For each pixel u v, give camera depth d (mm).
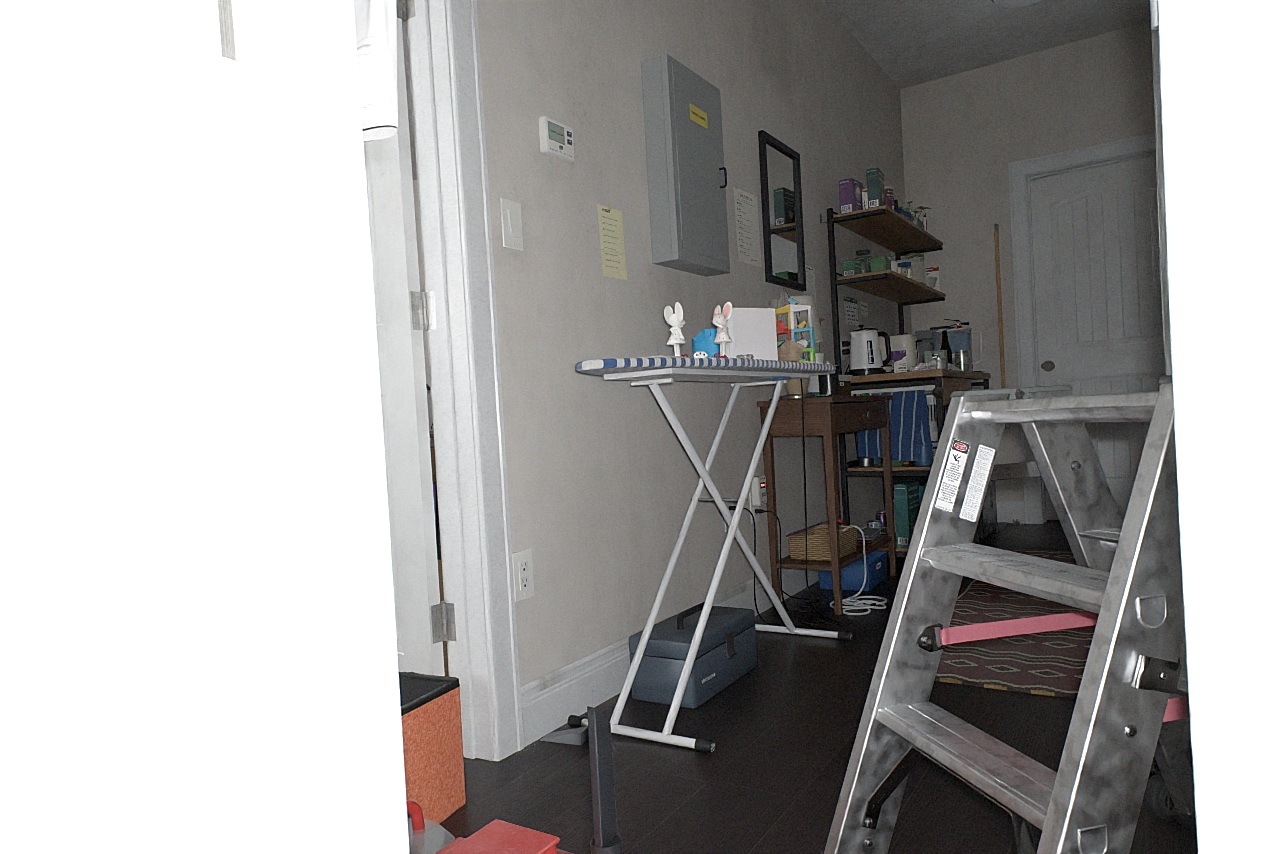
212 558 443
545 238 2104
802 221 3594
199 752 434
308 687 527
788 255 3477
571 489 2154
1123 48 4537
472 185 1866
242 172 515
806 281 3669
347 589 568
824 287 3869
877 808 1261
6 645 367
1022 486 4911
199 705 434
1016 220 4848
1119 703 896
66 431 386
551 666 2056
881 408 3520
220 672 445
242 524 459
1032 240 4877
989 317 4964
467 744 1892
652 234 2541
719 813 1561
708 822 1529
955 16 4258
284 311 523
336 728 543
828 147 3993
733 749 1852
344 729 549
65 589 383
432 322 1903
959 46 4618
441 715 1611
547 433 2079
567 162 2188
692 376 2160
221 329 453
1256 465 479
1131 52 4518
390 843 591
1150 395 957
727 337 2128
